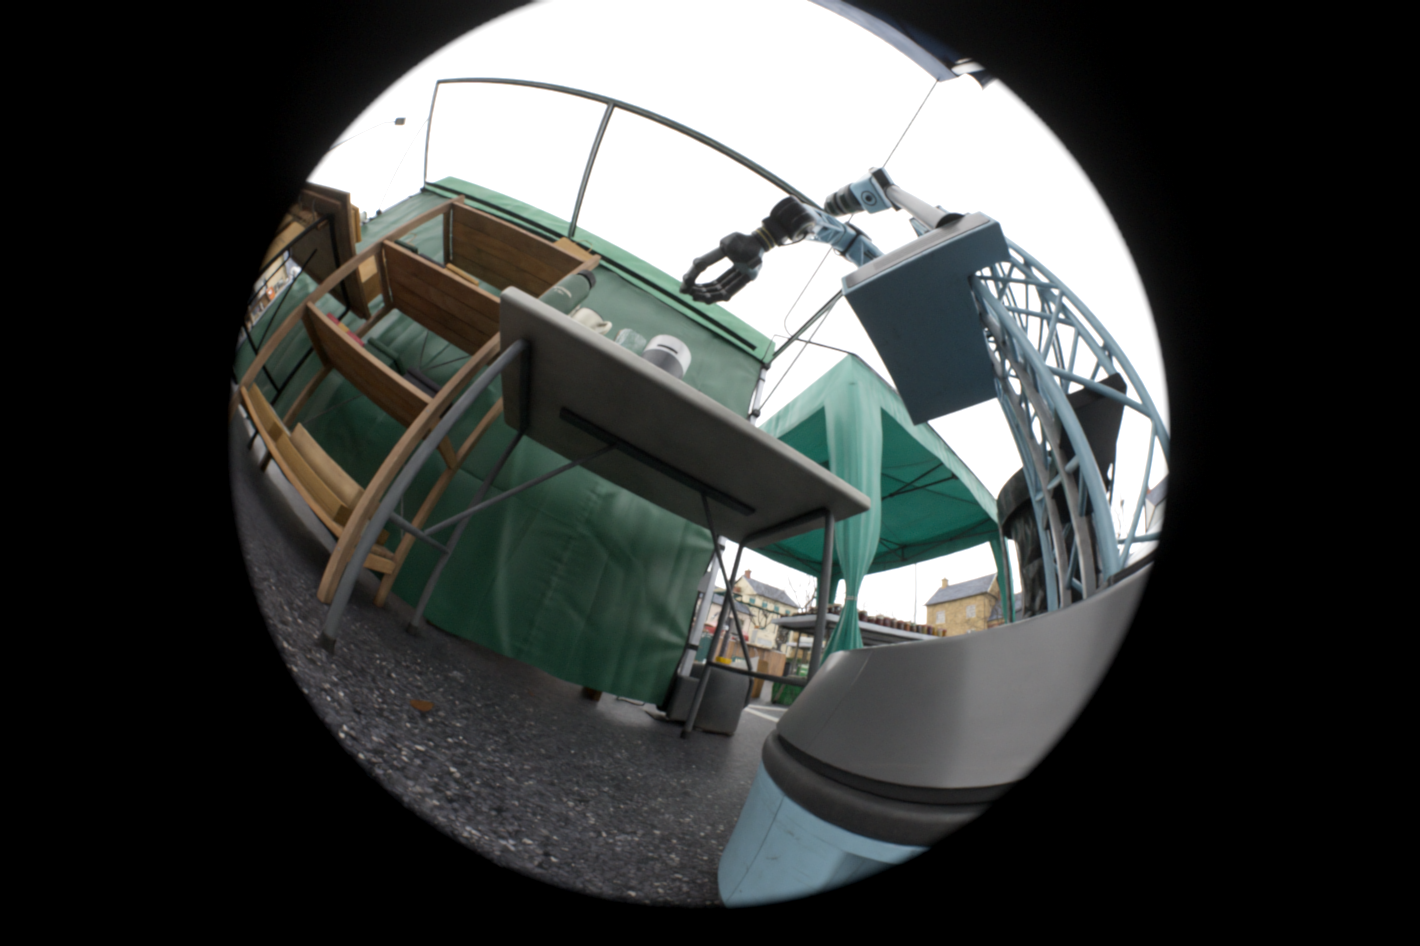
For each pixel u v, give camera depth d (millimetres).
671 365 698
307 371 663
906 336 473
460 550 833
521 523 969
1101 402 146
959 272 354
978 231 292
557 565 965
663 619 1050
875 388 2011
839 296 1470
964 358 456
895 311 448
